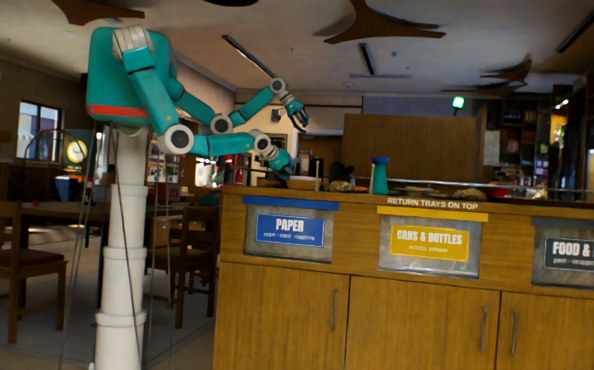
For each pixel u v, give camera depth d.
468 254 1.719
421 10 5.275
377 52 6.974
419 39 6.270
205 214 3.597
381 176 1.854
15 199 8.766
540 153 8.748
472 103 9.298
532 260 1.651
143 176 1.796
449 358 1.707
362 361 1.773
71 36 7.169
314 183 1.883
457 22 5.563
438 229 1.741
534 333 1.647
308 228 1.845
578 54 6.365
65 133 10.153
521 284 1.658
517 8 5.008
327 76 8.658
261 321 1.858
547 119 9.004
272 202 1.853
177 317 3.403
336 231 1.799
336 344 1.794
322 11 5.501
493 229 1.680
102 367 1.732
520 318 1.657
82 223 3.387
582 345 1.612
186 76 8.186
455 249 1.728
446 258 1.734
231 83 9.841
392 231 1.776
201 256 3.661
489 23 5.516
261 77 9.096
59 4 5.501
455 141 2.258
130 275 1.649
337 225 1.798
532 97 8.787
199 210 3.530
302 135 10.178
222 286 1.894
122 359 1.735
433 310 1.720
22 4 5.822
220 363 1.892
